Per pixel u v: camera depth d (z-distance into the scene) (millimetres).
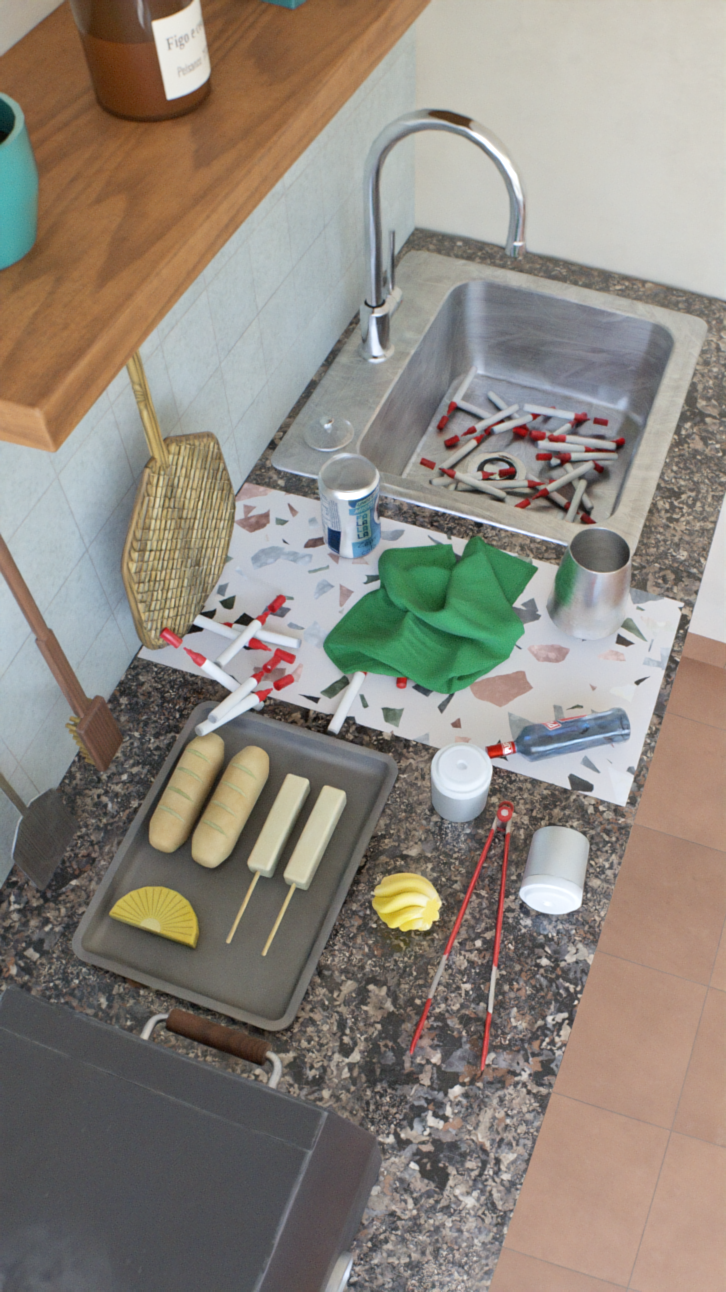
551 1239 1684
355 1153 646
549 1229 1691
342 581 1150
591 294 1413
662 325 1391
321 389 1295
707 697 2192
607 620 1079
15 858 870
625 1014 1868
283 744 1045
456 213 1455
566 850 945
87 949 929
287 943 951
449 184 1415
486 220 1450
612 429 1523
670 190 1316
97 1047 629
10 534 796
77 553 908
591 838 1016
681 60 1163
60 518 860
